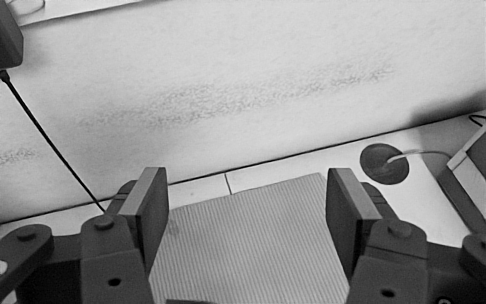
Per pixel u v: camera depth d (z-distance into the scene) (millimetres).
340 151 568
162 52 360
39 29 310
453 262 88
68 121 409
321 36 391
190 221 519
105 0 278
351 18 380
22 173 467
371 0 366
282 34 377
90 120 416
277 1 342
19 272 88
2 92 355
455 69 499
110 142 456
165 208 143
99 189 540
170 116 442
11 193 498
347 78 460
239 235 504
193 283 475
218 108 450
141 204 115
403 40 426
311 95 472
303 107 489
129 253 82
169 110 433
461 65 495
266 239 499
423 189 527
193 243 502
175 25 338
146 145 478
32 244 95
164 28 338
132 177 534
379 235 92
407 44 433
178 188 551
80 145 448
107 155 477
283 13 355
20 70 339
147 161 509
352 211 105
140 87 392
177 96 416
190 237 507
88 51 340
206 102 436
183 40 354
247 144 532
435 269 86
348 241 109
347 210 110
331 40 400
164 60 369
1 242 97
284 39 383
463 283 84
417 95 531
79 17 310
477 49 473
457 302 85
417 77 494
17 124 395
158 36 344
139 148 480
